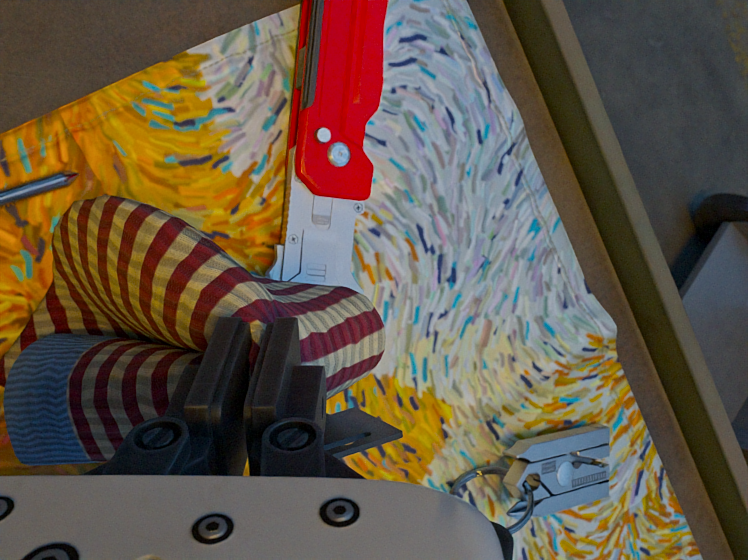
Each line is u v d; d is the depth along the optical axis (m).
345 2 0.352
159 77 0.342
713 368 1.436
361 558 0.116
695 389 0.437
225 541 0.118
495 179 0.410
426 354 0.399
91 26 0.331
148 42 0.341
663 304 0.424
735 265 1.447
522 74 0.415
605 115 0.402
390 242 0.388
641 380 0.454
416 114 0.391
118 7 0.335
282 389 0.178
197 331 0.219
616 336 0.446
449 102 0.398
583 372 0.436
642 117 1.509
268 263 0.365
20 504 0.126
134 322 0.266
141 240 0.239
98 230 0.255
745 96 1.609
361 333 0.249
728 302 1.444
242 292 0.217
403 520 0.123
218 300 0.215
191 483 0.130
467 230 0.405
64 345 0.278
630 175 0.410
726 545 0.486
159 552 0.116
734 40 1.592
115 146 0.336
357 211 0.365
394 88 0.386
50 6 0.325
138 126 0.340
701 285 1.417
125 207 0.247
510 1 0.404
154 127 0.342
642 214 0.414
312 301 0.249
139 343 0.262
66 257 0.281
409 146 0.388
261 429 0.170
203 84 0.350
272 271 0.352
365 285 0.384
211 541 0.118
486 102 0.405
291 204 0.352
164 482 0.130
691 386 0.438
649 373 0.456
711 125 1.577
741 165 1.613
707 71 1.567
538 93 0.419
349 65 0.354
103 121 0.334
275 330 0.195
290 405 0.182
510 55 0.411
